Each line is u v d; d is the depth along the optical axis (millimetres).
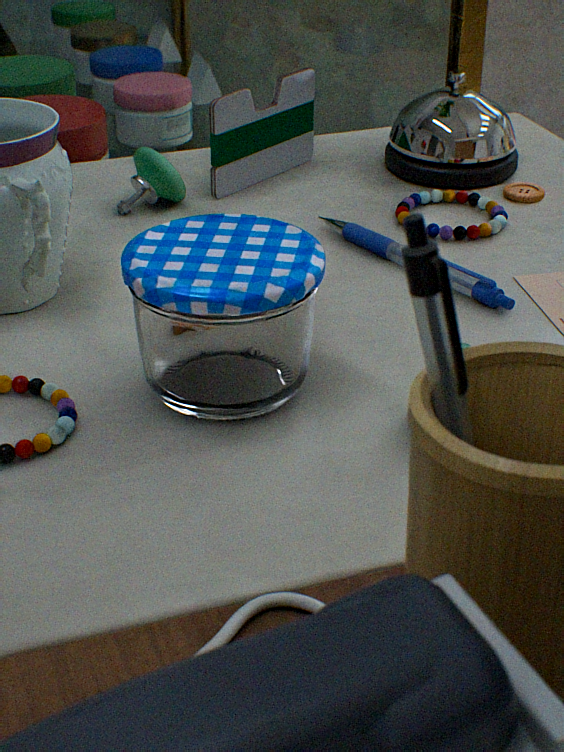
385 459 497
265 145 758
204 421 522
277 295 484
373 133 849
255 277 491
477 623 299
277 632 276
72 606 418
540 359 379
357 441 508
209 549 445
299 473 488
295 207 731
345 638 271
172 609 417
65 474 487
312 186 761
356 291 632
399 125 768
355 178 773
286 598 416
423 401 349
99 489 478
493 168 755
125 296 626
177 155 809
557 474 319
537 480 320
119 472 488
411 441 356
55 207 589
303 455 499
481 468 325
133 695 261
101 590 425
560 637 349
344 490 478
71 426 508
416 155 755
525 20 1771
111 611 416
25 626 409
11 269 590
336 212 724
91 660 395
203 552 444
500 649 291
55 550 445
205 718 254
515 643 350
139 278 492
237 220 542
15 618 413
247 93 730
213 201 739
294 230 531
